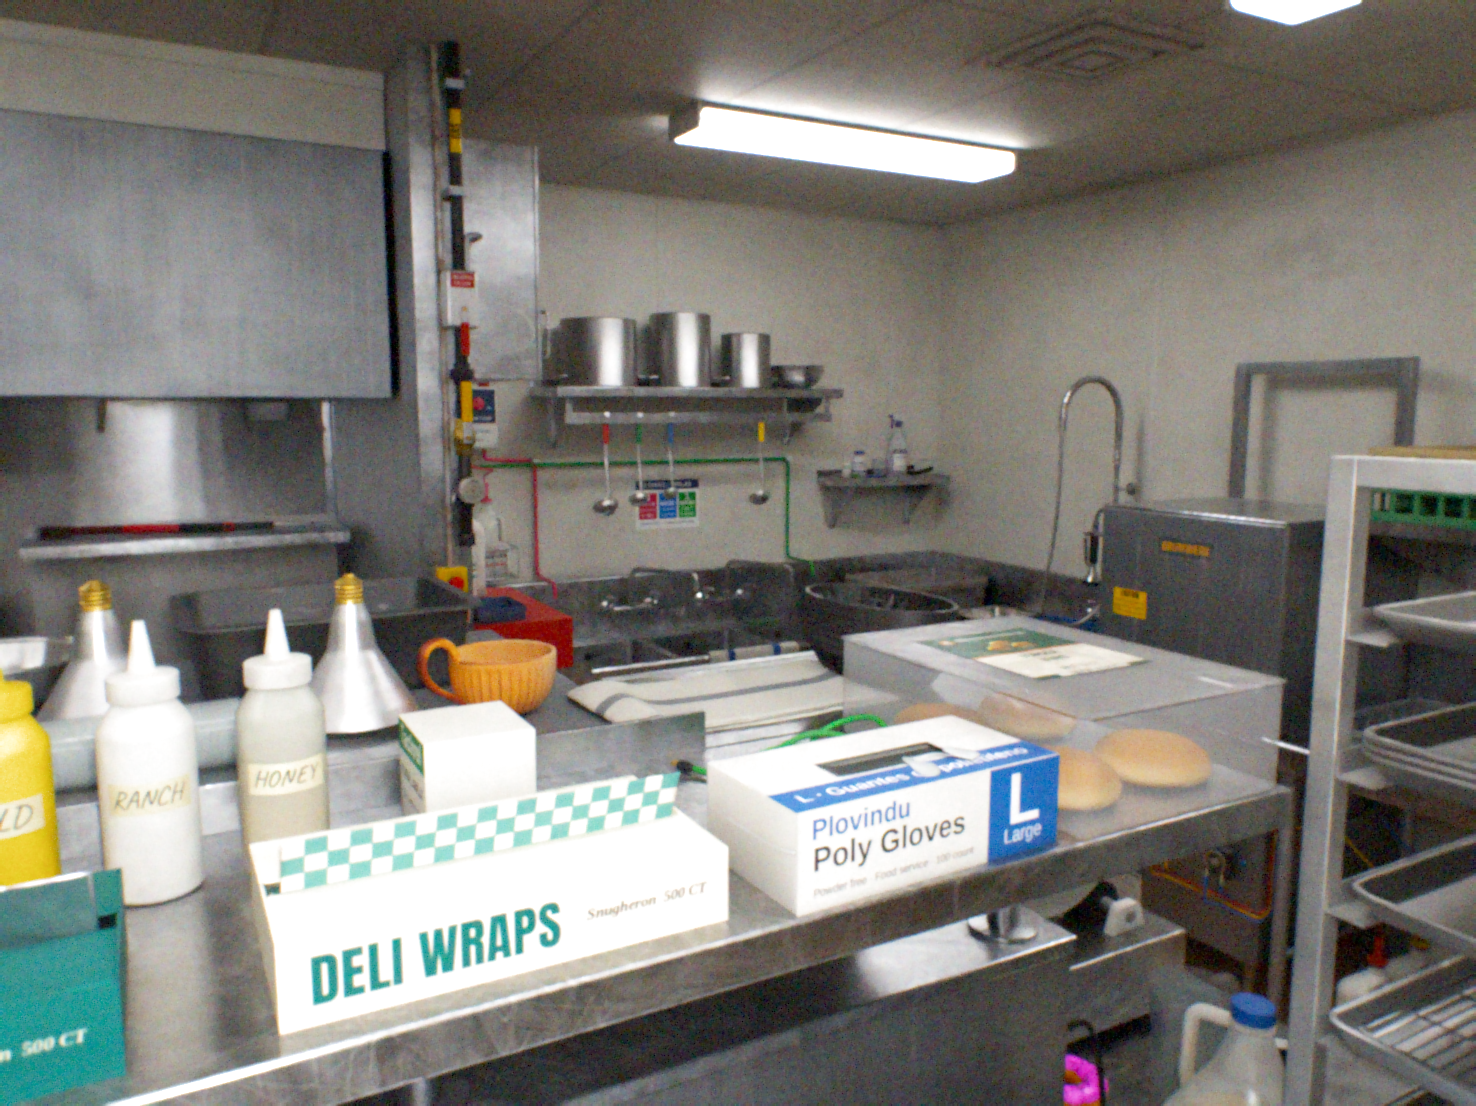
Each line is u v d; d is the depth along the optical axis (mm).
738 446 4822
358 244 2865
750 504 4885
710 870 692
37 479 3565
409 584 1464
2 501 3526
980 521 5115
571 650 3031
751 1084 1008
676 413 4326
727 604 4806
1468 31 2517
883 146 3412
